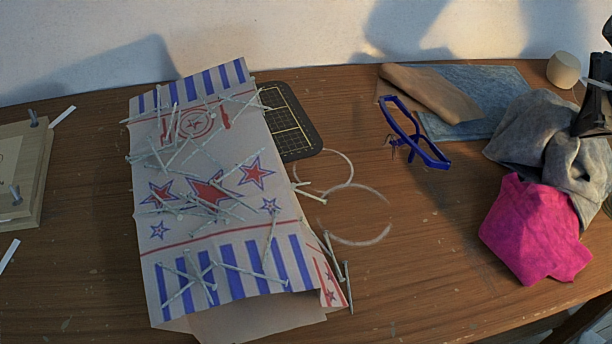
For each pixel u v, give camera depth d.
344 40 0.738
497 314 0.467
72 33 0.611
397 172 0.606
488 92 0.738
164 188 0.446
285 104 0.683
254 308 0.456
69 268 0.473
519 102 0.631
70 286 0.457
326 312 0.460
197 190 0.444
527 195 0.514
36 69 0.636
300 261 0.416
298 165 0.604
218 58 0.713
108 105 0.668
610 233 0.548
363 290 0.484
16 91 0.653
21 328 0.412
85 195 0.547
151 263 0.395
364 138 0.647
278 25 0.691
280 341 0.439
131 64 0.681
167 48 0.676
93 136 0.620
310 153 0.616
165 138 0.490
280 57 0.738
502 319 0.463
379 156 0.624
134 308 0.449
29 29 0.581
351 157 0.620
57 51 0.625
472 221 0.555
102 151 0.601
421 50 0.786
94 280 0.467
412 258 0.515
